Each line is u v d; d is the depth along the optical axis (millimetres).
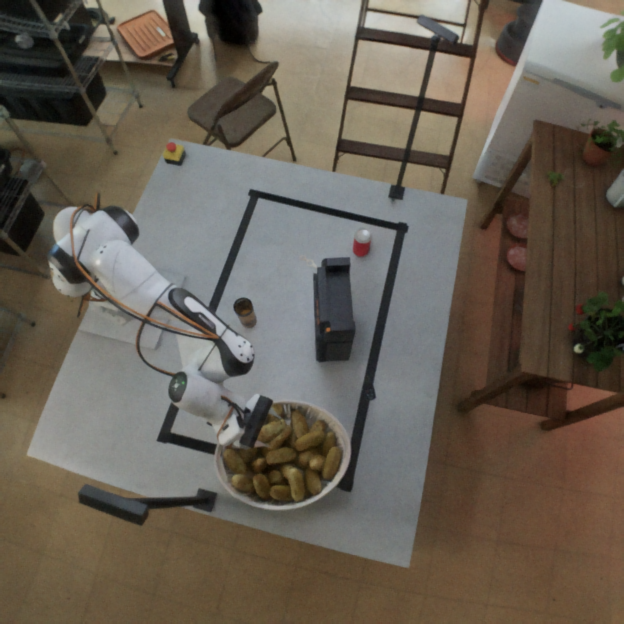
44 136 3013
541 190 1830
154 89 3167
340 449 1398
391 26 3446
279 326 1620
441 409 2323
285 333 1610
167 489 1410
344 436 1371
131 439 1467
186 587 1999
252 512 1387
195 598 1981
